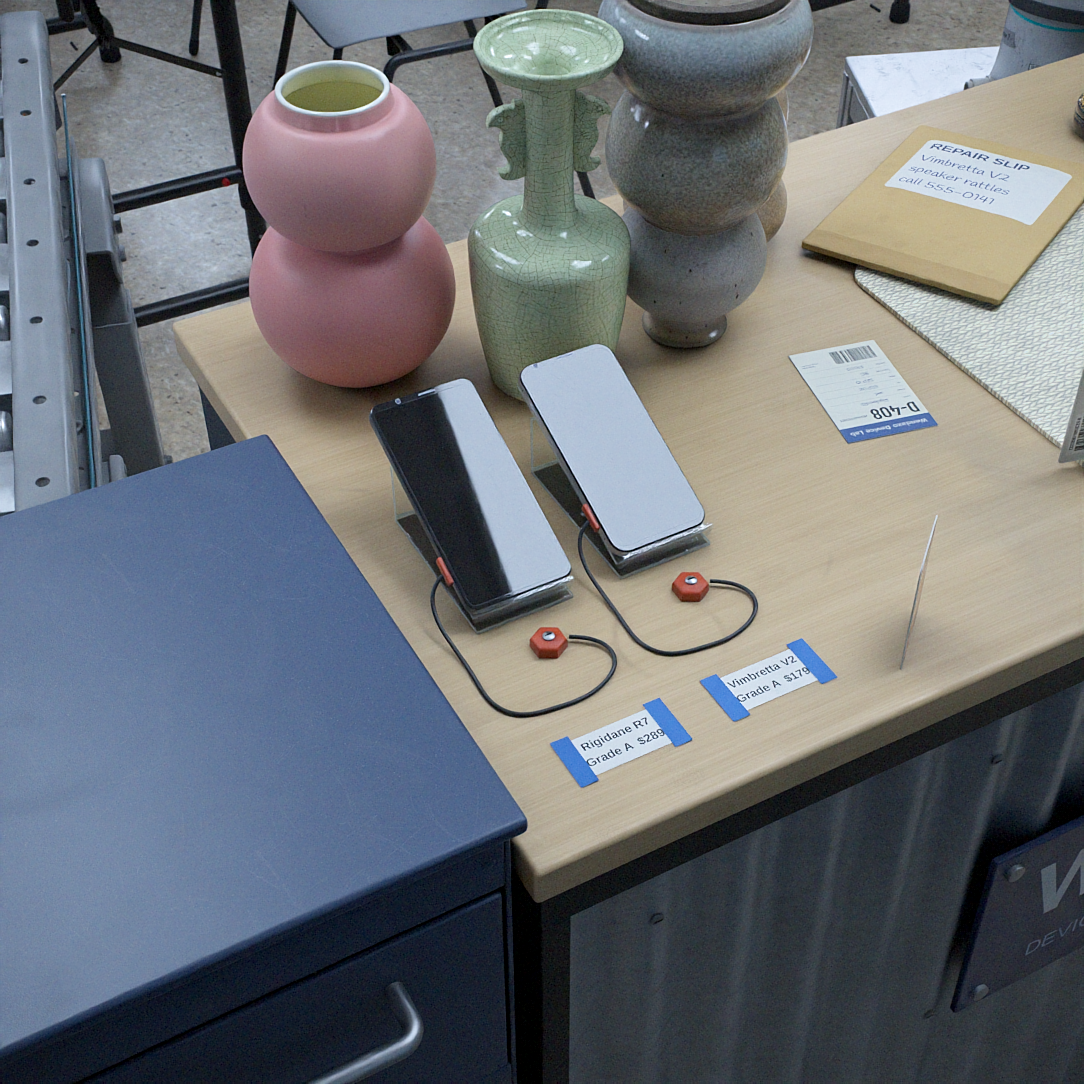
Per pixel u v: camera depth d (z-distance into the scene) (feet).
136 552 3.396
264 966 2.835
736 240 3.948
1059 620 3.467
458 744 3.016
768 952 3.881
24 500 4.629
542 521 3.521
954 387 4.056
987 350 4.145
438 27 12.415
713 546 3.635
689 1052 3.977
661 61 3.538
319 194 3.586
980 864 4.165
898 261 4.378
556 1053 3.522
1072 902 4.379
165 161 10.971
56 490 4.658
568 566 3.483
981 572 3.574
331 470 3.827
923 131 4.910
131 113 11.434
